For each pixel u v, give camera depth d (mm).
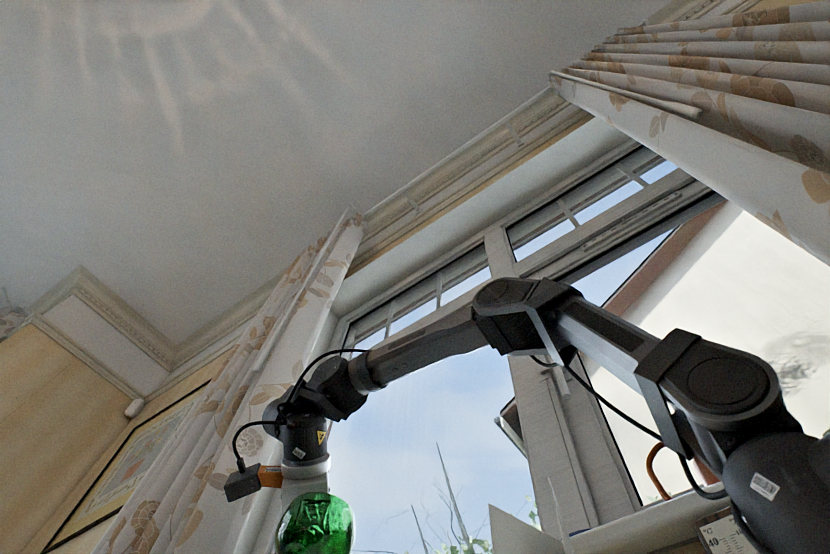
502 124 1967
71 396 2077
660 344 345
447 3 1768
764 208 530
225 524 672
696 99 747
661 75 960
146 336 2508
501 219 1716
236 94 1944
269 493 1192
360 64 1878
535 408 875
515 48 1835
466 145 1828
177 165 2094
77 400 2089
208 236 2256
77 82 1940
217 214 2201
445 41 1830
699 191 1132
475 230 1753
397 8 1781
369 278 1863
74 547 1388
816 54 659
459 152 1842
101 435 2097
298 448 588
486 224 1741
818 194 451
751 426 273
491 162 1897
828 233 441
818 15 763
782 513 235
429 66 1874
